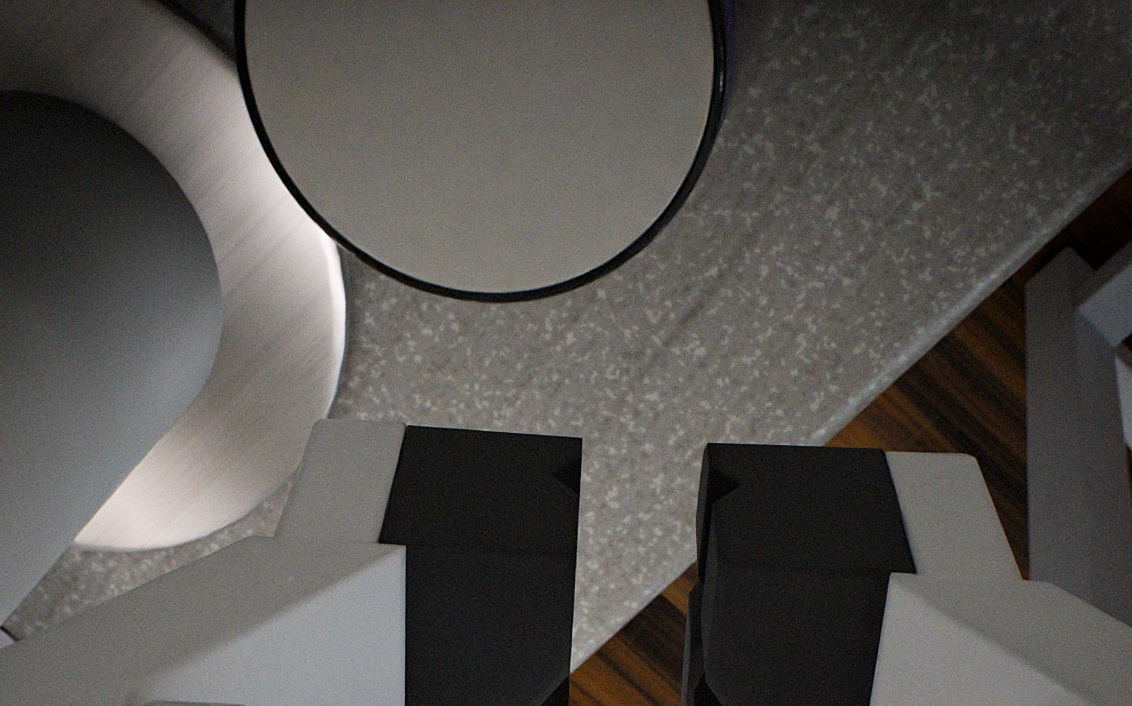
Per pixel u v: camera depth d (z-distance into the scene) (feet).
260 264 1.473
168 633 0.262
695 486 1.521
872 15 1.302
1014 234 1.362
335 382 1.519
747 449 0.333
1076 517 3.191
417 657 0.307
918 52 1.309
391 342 1.507
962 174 1.347
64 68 1.420
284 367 1.516
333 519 0.301
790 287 1.417
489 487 0.315
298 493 0.309
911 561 0.298
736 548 0.301
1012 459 4.602
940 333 1.421
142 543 1.636
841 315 1.420
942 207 1.362
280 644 0.274
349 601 0.286
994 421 4.560
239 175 1.437
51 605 1.715
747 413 1.478
